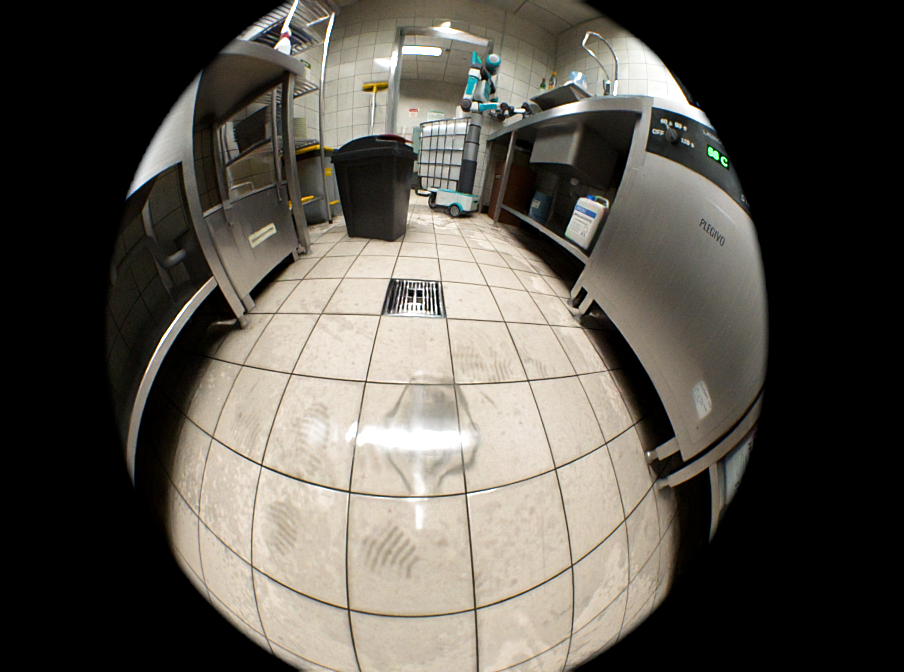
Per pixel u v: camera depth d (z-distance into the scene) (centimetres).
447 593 11.2
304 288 53.2
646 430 27.2
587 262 53.9
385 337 42.7
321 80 36.7
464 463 25.8
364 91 87.2
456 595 10.9
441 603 9.9
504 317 53.8
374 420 29.2
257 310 43.1
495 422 31.3
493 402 34.2
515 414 32.6
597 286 45.3
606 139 38.4
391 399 32.4
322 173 84.8
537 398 35.4
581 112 29.3
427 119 267.2
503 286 67.6
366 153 54.8
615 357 47.8
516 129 81.3
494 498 22.0
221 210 20.8
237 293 34.7
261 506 13.4
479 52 89.5
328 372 34.0
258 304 45.1
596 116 27.4
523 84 79.8
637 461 21.9
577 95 45.9
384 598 9.6
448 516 20.0
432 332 45.7
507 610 7.8
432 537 17.6
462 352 42.3
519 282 72.6
